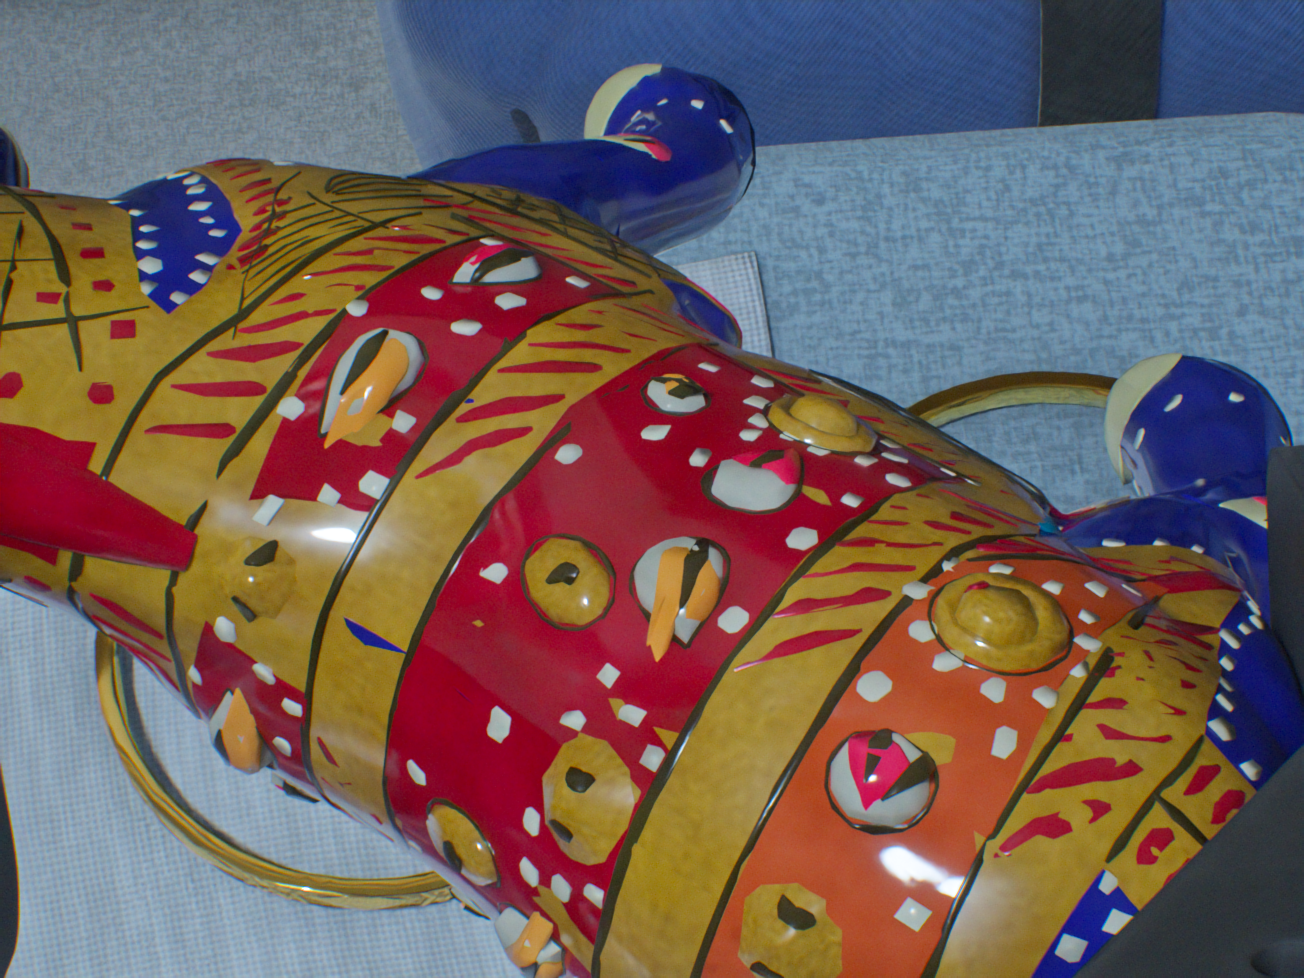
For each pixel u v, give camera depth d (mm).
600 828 160
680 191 225
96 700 388
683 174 226
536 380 175
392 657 172
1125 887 153
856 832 155
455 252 184
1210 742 159
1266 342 410
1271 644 174
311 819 379
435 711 170
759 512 167
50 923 374
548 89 774
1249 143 425
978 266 416
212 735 180
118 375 174
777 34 751
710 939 158
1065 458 402
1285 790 115
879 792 154
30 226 182
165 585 174
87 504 171
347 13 1004
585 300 183
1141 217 419
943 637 160
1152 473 211
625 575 166
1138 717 158
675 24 750
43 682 389
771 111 769
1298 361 408
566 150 215
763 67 757
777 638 160
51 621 393
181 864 377
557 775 162
